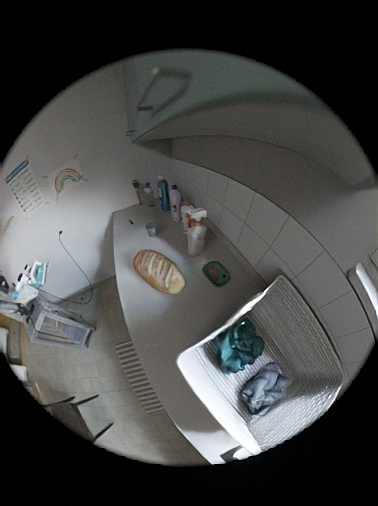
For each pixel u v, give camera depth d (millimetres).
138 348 352
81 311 1144
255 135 157
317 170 131
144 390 708
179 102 67
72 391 444
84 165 505
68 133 260
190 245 540
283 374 222
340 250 143
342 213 115
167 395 243
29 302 434
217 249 640
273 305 332
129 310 443
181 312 447
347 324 108
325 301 198
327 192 134
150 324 414
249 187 367
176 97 64
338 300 152
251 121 74
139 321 418
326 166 94
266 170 272
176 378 289
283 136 83
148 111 136
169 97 70
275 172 248
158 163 792
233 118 81
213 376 288
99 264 1235
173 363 325
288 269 331
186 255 616
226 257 607
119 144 535
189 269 567
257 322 400
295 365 234
